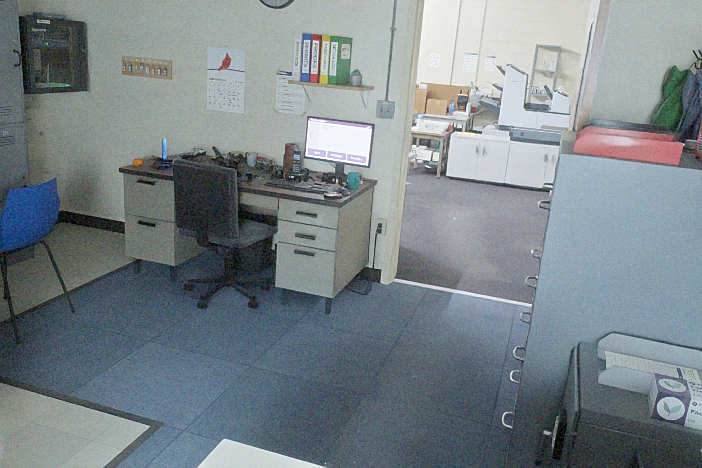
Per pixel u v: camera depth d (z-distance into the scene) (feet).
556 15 38.780
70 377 9.732
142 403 9.211
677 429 5.602
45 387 9.413
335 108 13.976
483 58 40.761
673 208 6.633
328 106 14.015
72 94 16.095
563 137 8.287
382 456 8.462
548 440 7.739
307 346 11.340
